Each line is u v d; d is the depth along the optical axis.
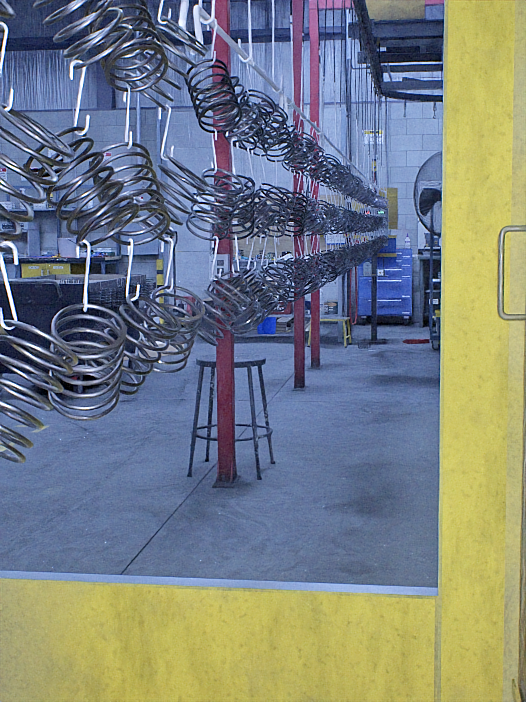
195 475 5.229
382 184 13.575
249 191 2.017
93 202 14.150
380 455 5.657
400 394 7.755
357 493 4.843
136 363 1.371
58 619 1.950
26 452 5.813
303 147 2.978
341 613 1.871
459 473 1.812
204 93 1.888
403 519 4.401
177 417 6.871
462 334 1.785
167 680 1.933
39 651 1.965
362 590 1.875
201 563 3.840
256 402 7.447
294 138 2.957
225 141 4.858
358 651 1.875
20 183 14.266
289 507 4.608
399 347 10.870
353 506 4.615
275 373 8.960
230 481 5.001
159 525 4.342
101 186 1.157
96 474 5.269
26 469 5.395
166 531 4.254
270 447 5.453
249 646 1.903
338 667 1.883
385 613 1.860
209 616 1.907
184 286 13.981
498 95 1.732
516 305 1.767
